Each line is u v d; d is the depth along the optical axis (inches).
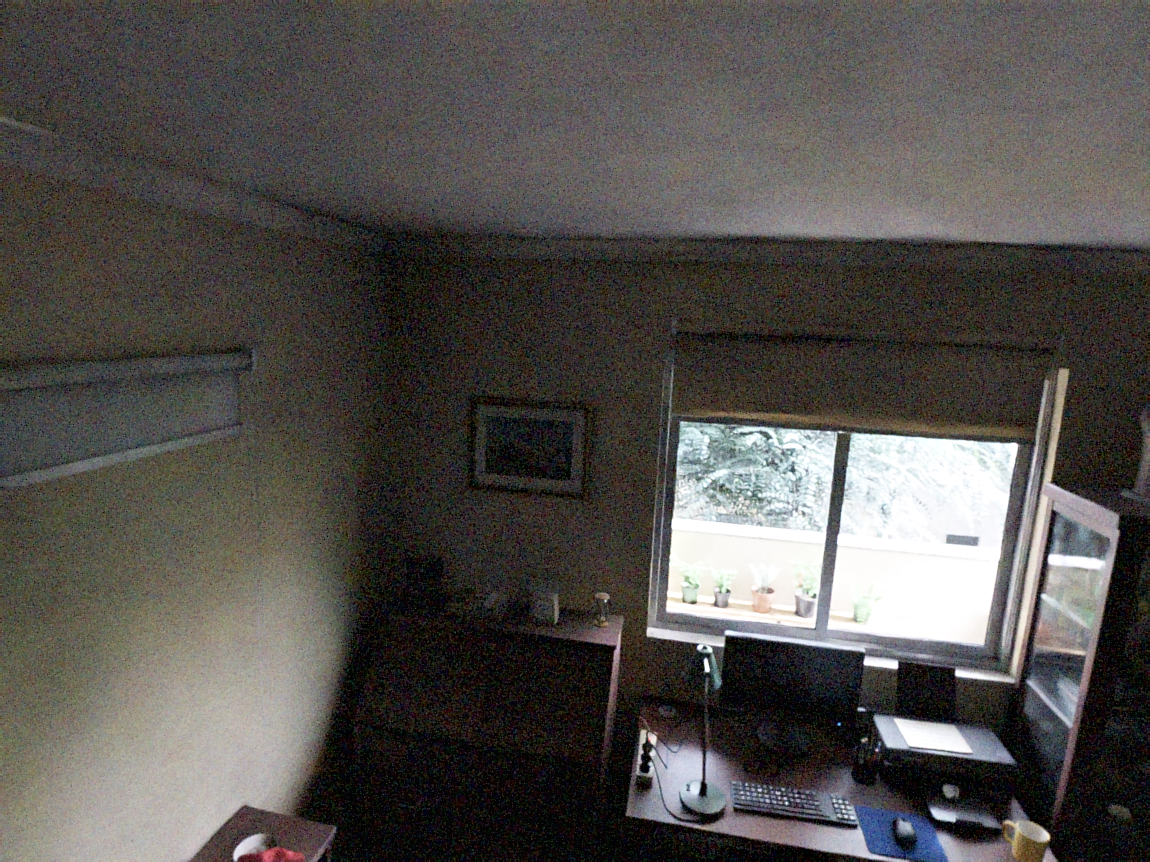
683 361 90.48
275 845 64.46
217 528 65.00
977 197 52.06
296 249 74.82
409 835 90.47
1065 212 55.94
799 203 58.30
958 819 73.13
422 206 68.04
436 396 99.92
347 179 55.64
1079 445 82.05
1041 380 81.25
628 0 22.99
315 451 81.81
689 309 89.85
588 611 100.18
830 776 82.27
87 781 51.35
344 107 36.20
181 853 62.32
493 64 29.36
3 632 44.02
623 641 99.74
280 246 71.86
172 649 59.90
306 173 53.73
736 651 88.64
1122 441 80.90
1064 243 73.15
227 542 66.61
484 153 45.37
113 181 49.56
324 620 86.58
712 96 32.32
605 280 91.67
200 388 60.47
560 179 52.76
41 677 47.01
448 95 33.71
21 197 43.25
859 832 72.85
